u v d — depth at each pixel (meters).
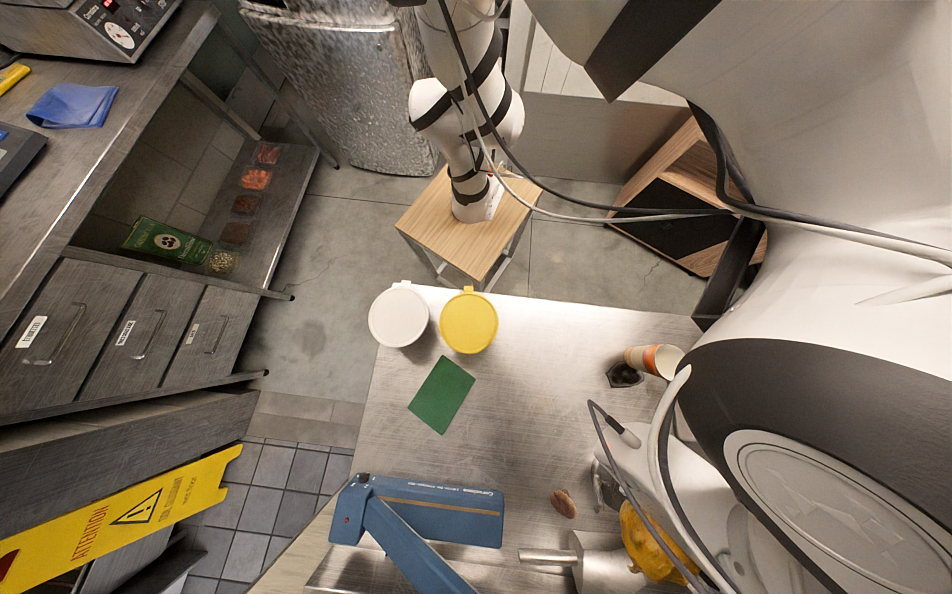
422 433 0.499
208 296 1.004
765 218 0.121
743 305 0.106
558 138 1.419
